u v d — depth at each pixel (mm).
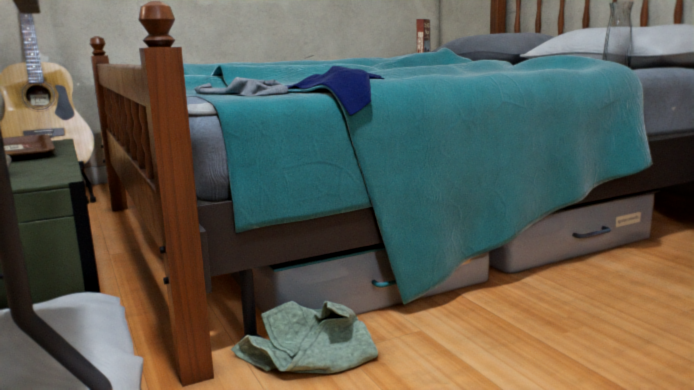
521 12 2968
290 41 3195
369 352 1135
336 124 1176
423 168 1272
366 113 1192
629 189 1630
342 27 3318
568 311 1335
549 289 1458
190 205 1016
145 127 1255
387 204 1250
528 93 1381
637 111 1541
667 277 1509
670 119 1673
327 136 1172
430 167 1279
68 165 1453
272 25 3131
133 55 2849
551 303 1379
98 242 1953
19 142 1843
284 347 1137
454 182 1322
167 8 943
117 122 1770
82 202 1268
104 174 2890
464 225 1373
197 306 1060
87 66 2767
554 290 1451
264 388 1066
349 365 1112
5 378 856
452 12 3471
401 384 1065
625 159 1537
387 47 3476
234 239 1125
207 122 1079
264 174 1124
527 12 2931
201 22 2962
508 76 1383
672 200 2238
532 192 1442
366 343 1145
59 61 2709
